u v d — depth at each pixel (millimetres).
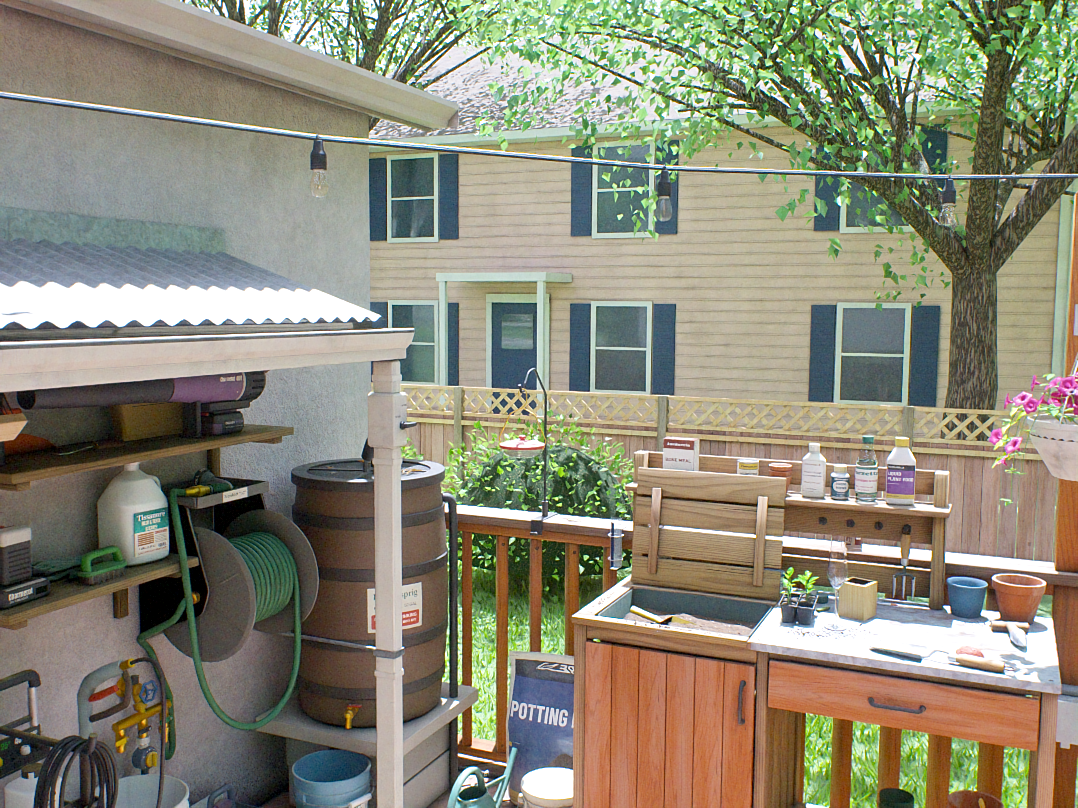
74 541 2935
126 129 3039
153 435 3053
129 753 3160
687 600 3314
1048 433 2611
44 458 2631
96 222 2949
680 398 10145
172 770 3330
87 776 2694
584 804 3099
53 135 2810
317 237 3898
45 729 2874
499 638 3921
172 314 2429
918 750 5545
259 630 3378
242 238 3518
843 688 2752
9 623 2440
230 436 3088
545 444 3818
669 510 3375
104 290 2487
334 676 3474
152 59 3118
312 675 3521
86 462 2586
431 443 11370
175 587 3090
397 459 3197
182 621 3090
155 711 3129
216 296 2754
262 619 3242
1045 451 2646
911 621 3031
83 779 2694
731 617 3256
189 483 3324
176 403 3155
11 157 2696
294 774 3317
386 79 3695
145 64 3094
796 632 2918
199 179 3320
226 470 3498
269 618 3356
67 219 2858
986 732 2613
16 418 2236
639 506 3417
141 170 3098
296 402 3827
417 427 11425
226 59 3055
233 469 3530
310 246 3861
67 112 2848
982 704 2611
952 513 9208
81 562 2692
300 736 3528
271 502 3722
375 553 3236
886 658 2710
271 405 3697
